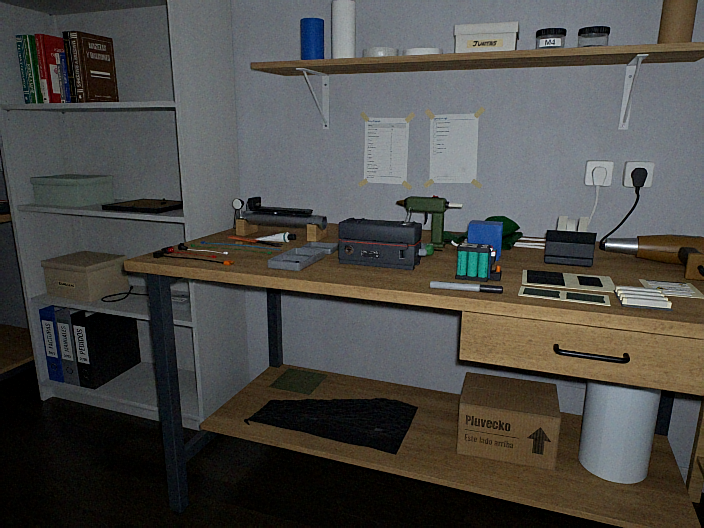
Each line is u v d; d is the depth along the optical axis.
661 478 1.356
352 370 1.945
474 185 1.633
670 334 0.895
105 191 2.015
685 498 1.282
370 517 1.493
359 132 1.722
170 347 1.377
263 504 1.543
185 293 2.088
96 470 1.693
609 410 1.308
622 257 1.343
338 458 1.447
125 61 1.959
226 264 1.245
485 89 1.557
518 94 1.529
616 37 1.411
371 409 1.682
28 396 2.162
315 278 1.136
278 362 1.978
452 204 1.417
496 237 1.282
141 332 2.254
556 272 1.179
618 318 0.918
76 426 1.944
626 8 1.388
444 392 1.799
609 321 0.925
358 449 1.473
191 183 1.662
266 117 1.826
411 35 1.594
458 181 1.646
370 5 1.615
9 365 2.080
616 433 1.309
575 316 0.943
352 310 1.886
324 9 1.667
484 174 1.615
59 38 1.870
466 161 1.623
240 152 1.894
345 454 1.450
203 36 1.651
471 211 1.655
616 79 1.434
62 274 1.997
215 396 1.901
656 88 1.407
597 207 1.526
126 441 1.852
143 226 2.113
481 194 1.632
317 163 1.800
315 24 1.510
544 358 1.011
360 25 1.640
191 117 1.632
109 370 2.105
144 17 1.886
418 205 1.438
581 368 0.990
